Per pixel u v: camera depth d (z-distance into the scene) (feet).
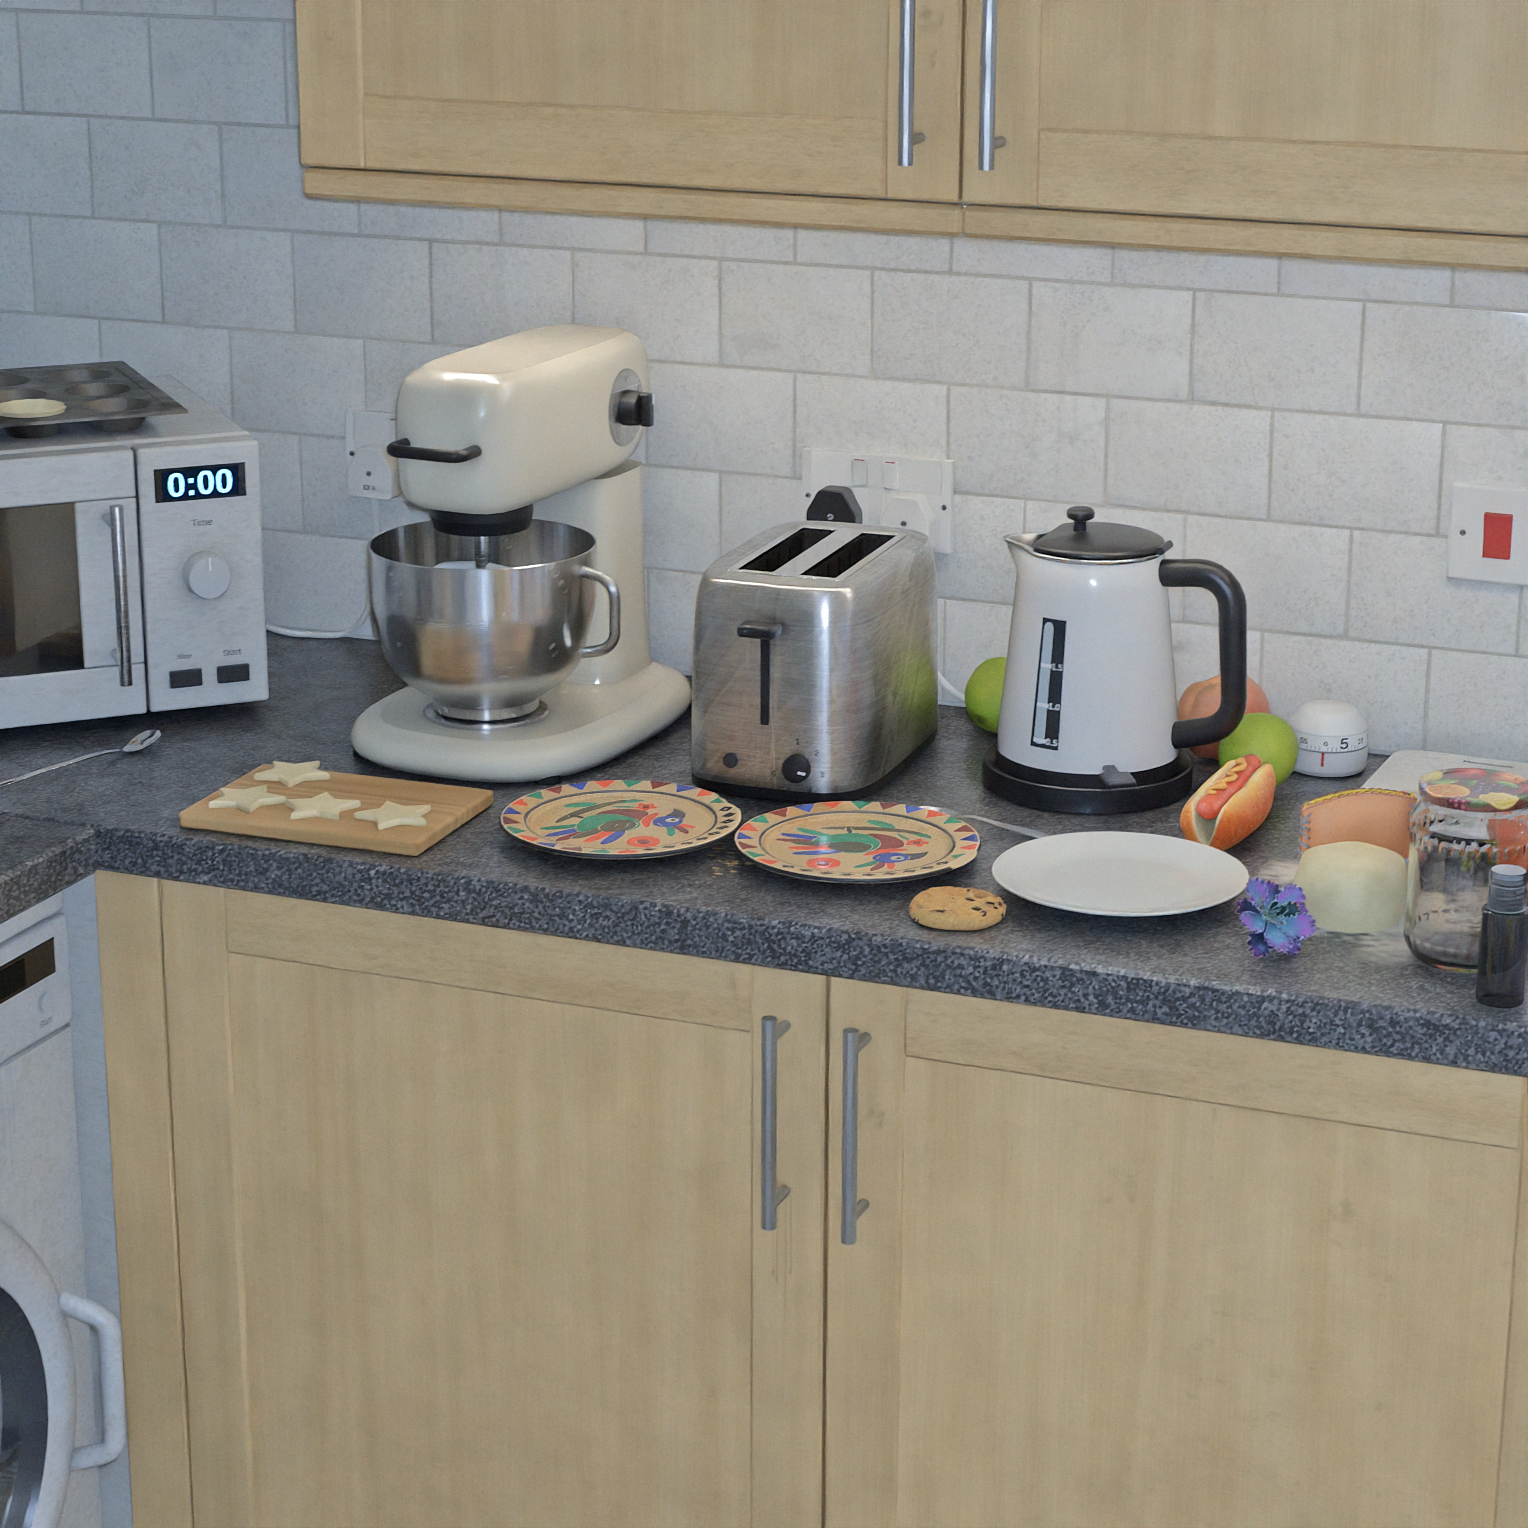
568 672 9.794
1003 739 9.588
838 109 9.000
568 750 9.689
